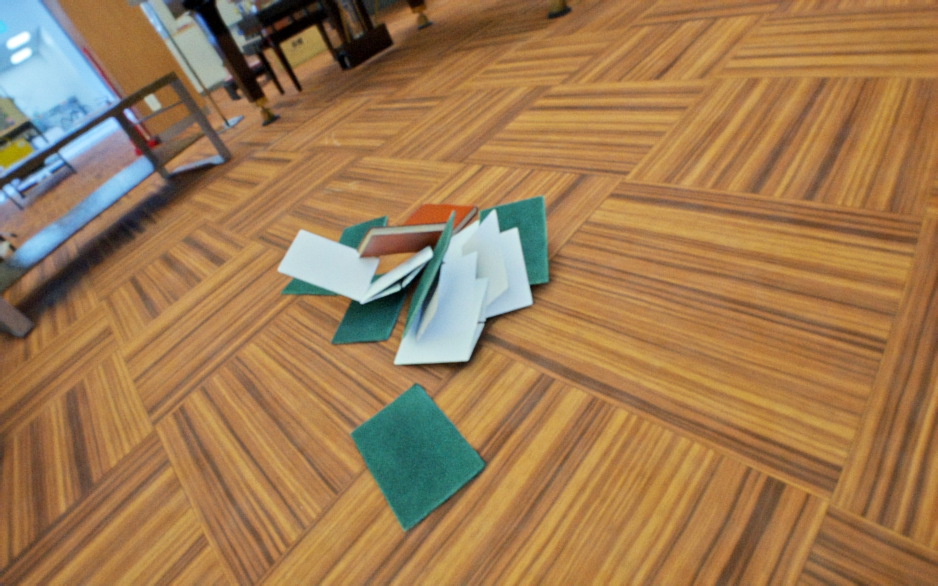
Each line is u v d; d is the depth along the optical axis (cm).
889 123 69.3
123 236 190.2
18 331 144.8
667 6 152.2
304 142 185.5
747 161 75.3
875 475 37.5
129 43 322.4
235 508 61.0
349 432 63.8
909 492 35.5
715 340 53.4
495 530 46.9
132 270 151.4
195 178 215.5
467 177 107.6
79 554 64.8
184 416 80.3
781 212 64.1
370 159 140.7
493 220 71.2
